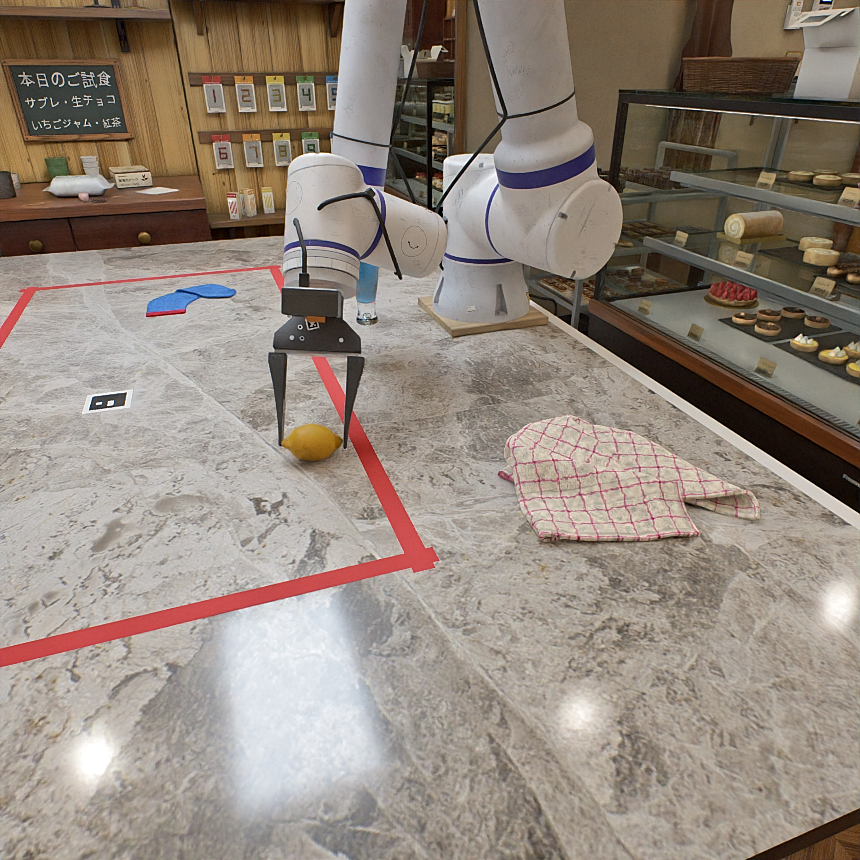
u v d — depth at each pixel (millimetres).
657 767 475
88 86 2142
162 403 986
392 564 667
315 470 823
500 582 644
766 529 718
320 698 526
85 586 640
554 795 456
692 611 610
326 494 777
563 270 1038
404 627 593
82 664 556
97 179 1966
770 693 530
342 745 490
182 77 2244
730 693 530
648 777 468
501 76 912
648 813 445
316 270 805
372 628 592
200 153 2356
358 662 558
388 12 885
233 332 1247
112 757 482
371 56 901
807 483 802
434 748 488
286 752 485
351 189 830
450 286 1251
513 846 427
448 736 497
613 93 2802
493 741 493
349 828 437
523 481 759
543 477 755
